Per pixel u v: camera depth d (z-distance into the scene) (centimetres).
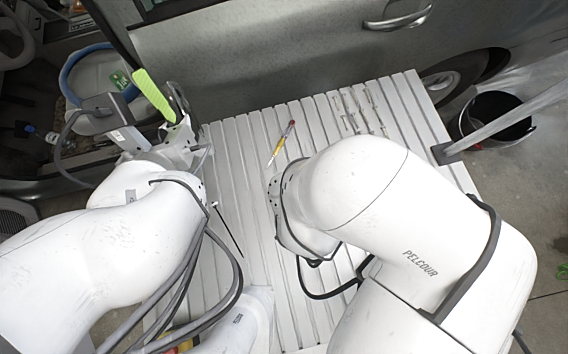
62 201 148.5
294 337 48.8
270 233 55.2
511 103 122.2
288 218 24.7
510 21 68.1
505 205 125.8
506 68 97.6
